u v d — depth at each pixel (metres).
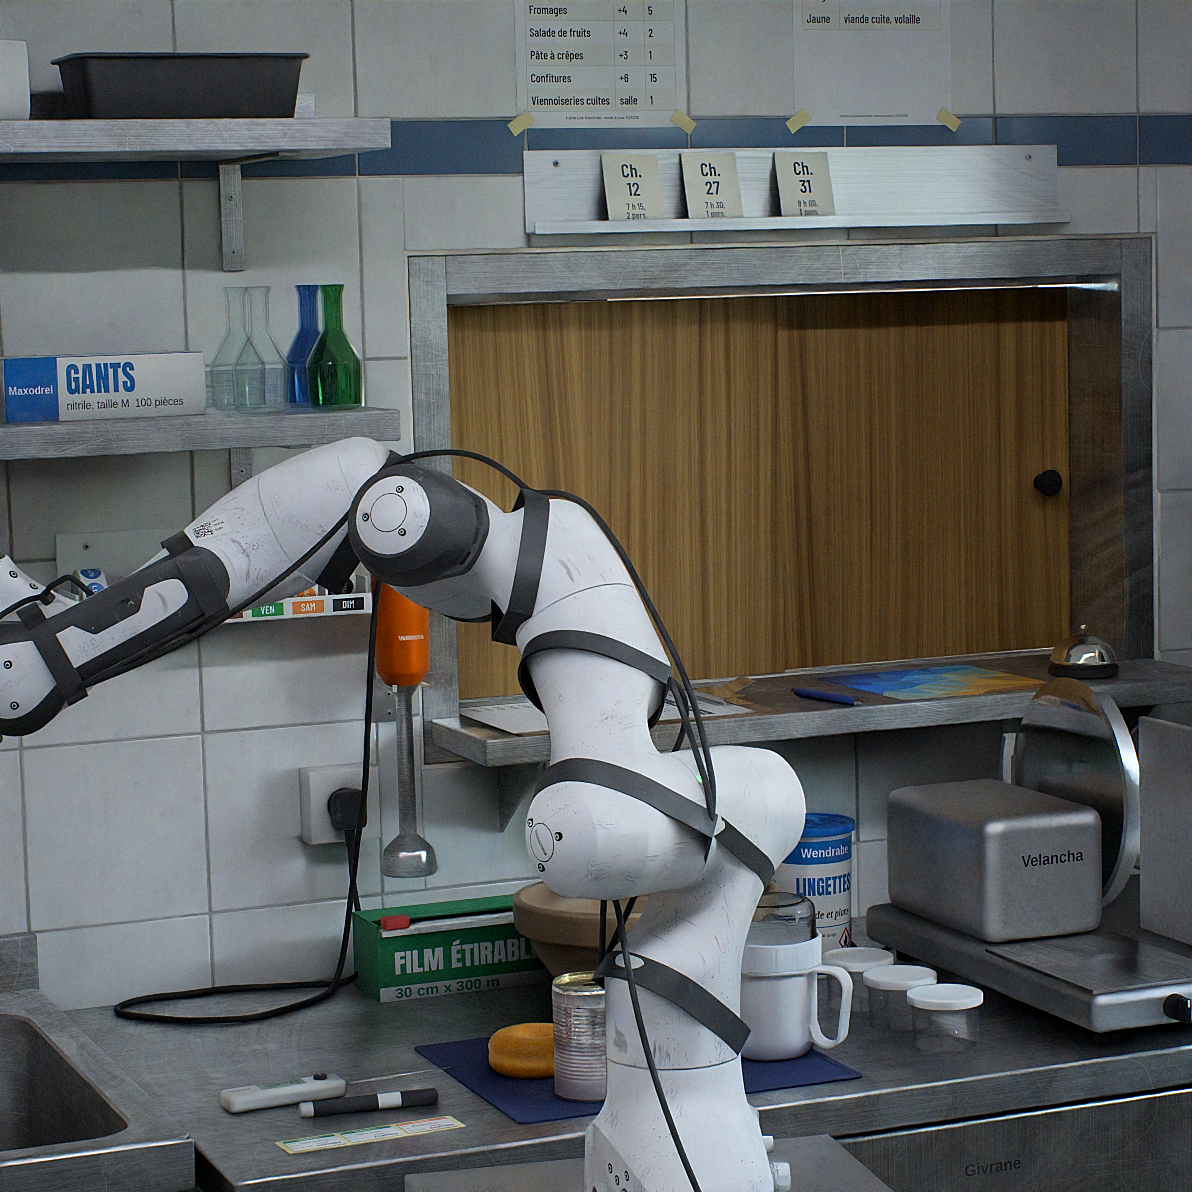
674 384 3.677
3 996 3.277
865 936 3.588
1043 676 3.708
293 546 2.632
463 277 3.456
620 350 3.646
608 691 2.469
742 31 3.555
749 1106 2.520
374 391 3.422
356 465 2.624
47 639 2.621
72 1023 3.144
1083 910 3.282
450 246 3.441
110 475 3.315
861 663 3.872
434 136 3.422
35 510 3.287
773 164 3.582
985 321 3.860
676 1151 2.418
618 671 2.479
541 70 3.463
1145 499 3.829
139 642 2.625
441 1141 2.791
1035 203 3.721
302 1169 2.715
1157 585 3.847
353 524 2.545
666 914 2.500
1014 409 3.887
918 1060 3.028
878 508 3.825
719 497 3.713
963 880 3.281
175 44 3.302
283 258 3.368
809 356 3.769
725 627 3.732
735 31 3.552
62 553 3.298
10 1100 3.199
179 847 3.382
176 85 3.117
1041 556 3.922
